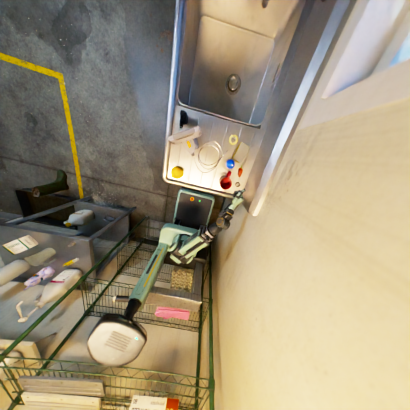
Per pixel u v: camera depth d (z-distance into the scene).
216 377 0.882
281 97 0.729
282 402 0.405
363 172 0.323
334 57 0.498
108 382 0.963
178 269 1.414
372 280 0.270
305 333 0.373
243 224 0.970
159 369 1.056
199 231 0.899
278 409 0.414
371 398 0.249
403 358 0.225
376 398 0.244
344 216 0.339
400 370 0.226
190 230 1.125
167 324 1.250
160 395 0.962
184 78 0.832
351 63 0.452
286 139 0.631
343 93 0.423
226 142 0.865
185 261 0.972
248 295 0.694
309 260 0.402
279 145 0.653
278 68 0.760
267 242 0.627
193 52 0.906
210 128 0.838
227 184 0.966
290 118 0.613
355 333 0.279
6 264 1.328
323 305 0.343
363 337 0.268
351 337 0.284
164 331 1.253
